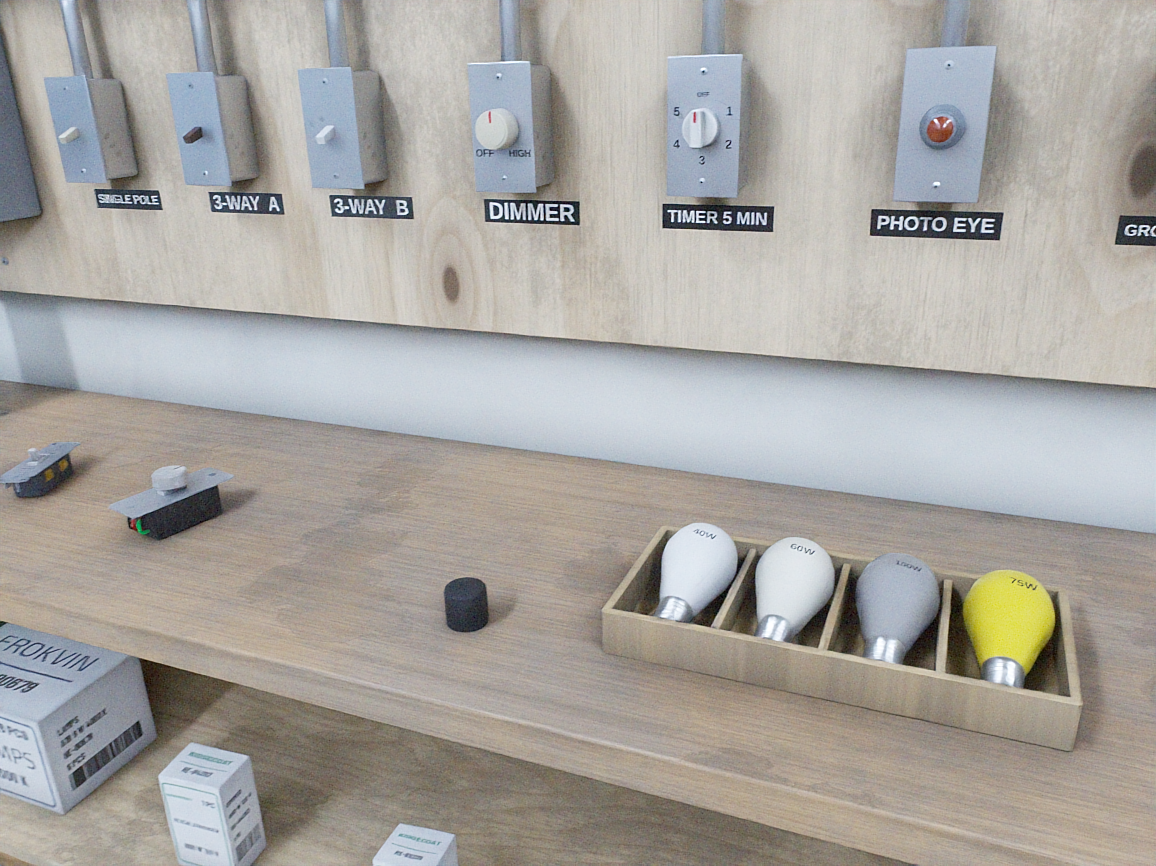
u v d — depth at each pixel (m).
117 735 1.113
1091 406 0.794
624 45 0.799
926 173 0.697
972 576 0.679
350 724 1.189
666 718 0.594
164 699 1.248
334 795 1.072
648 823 1.020
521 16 0.824
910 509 0.862
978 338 0.772
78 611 0.736
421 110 0.892
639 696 0.615
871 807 0.518
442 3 0.848
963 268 0.758
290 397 1.133
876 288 0.789
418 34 0.867
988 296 0.758
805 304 0.817
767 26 0.751
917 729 0.578
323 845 1.003
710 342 0.862
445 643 0.679
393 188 0.933
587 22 0.804
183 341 1.169
